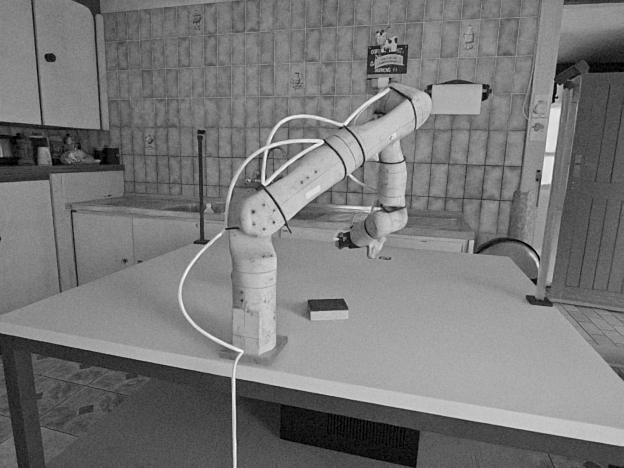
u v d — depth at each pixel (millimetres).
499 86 2186
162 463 1166
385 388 728
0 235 2113
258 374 787
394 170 972
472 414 687
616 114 2894
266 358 794
